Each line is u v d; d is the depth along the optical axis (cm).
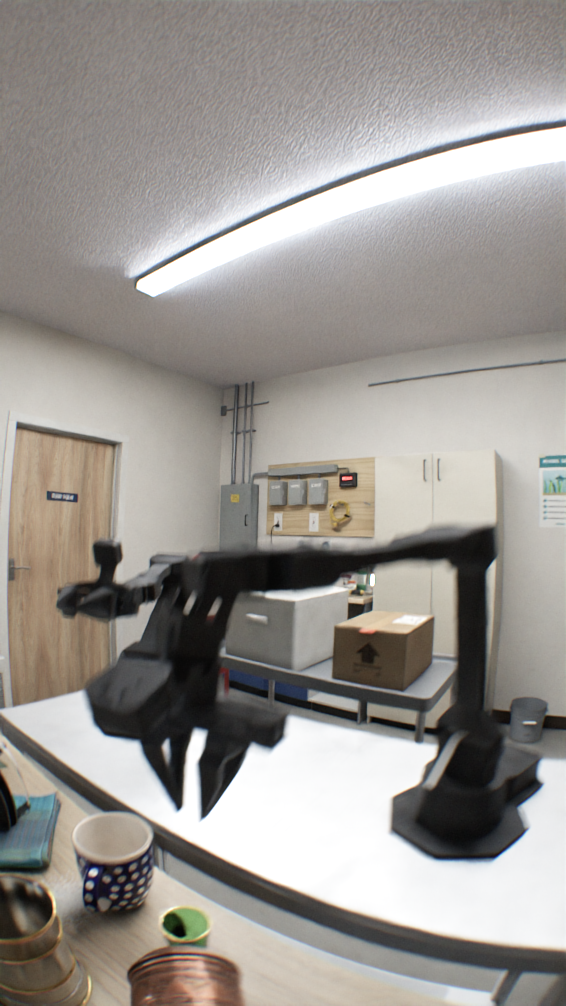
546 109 96.4
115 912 33.0
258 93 109.6
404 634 132.3
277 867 44.1
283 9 75.6
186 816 54.5
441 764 52.2
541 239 170.3
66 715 85.3
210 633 32.2
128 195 159.9
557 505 256.6
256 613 161.6
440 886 38.2
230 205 170.6
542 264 190.2
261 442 405.3
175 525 383.5
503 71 86.2
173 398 384.1
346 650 142.6
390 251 200.3
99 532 328.2
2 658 222.3
